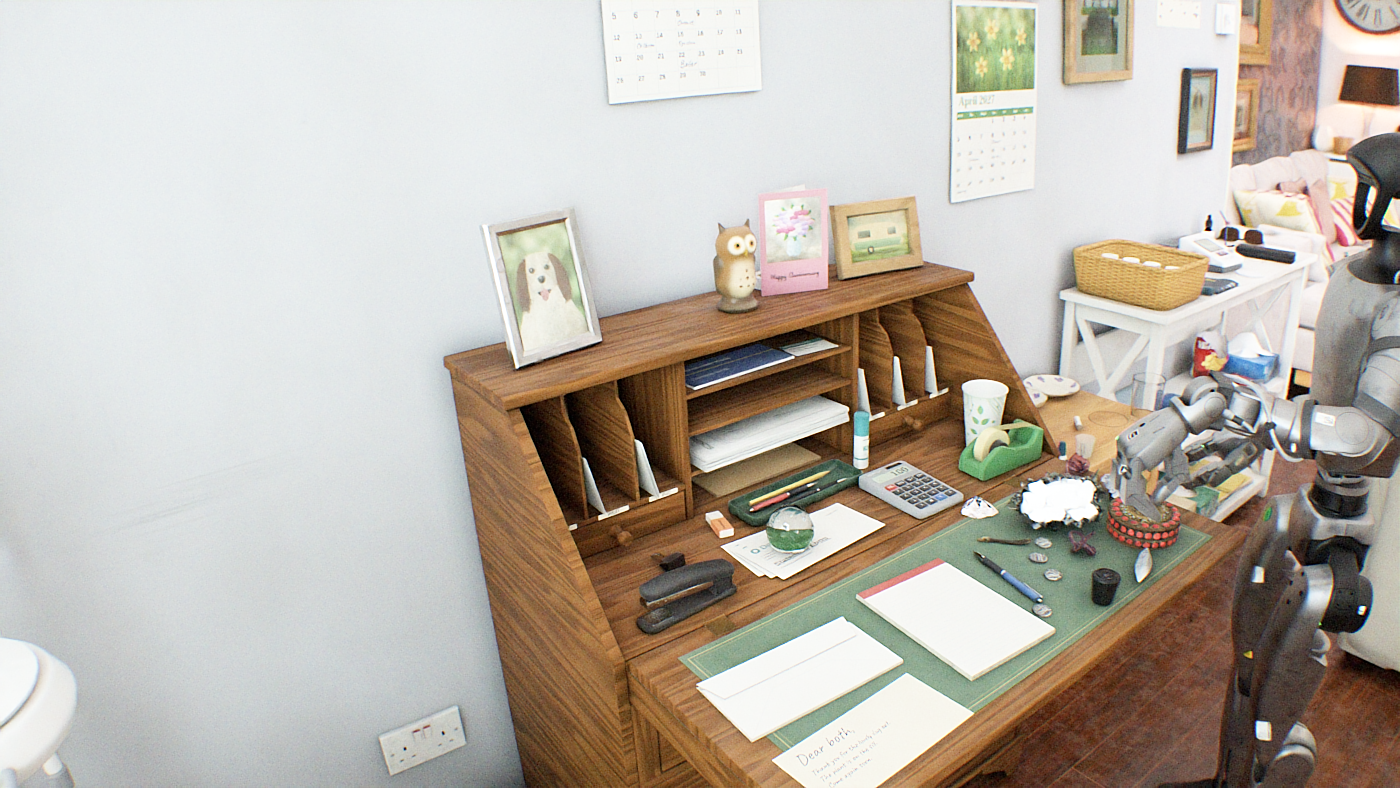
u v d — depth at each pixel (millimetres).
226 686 1269
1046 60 1927
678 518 1370
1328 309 1138
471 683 1522
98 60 959
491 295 1349
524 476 1150
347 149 1168
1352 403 977
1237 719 1489
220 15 1025
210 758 1282
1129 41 2058
